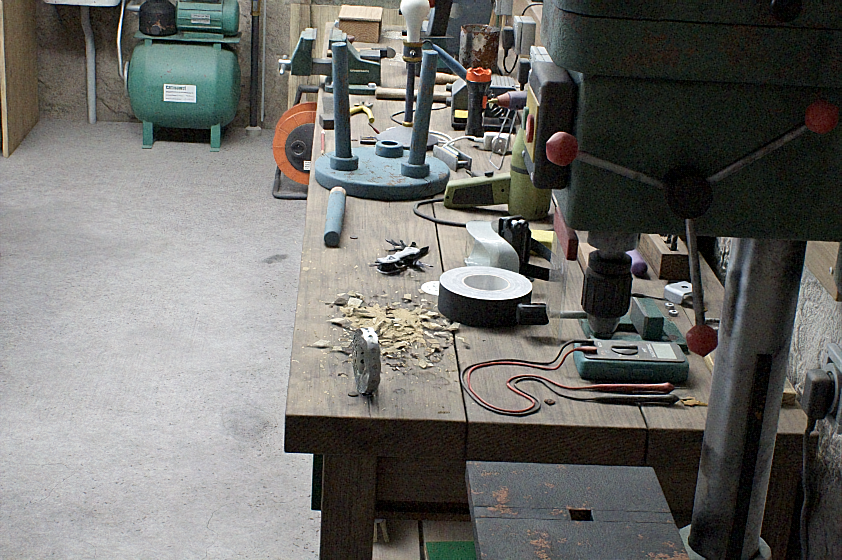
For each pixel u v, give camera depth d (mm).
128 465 3501
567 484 1545
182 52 5968
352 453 1842
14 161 5779
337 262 2347
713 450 1446
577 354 1995
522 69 3309
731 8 1222
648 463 1864
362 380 1880
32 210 5231
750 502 1451
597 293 1382
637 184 1302
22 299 4440
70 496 3346
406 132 3011
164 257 4858
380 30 4095
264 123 6453
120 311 4398
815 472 1965
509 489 1527
